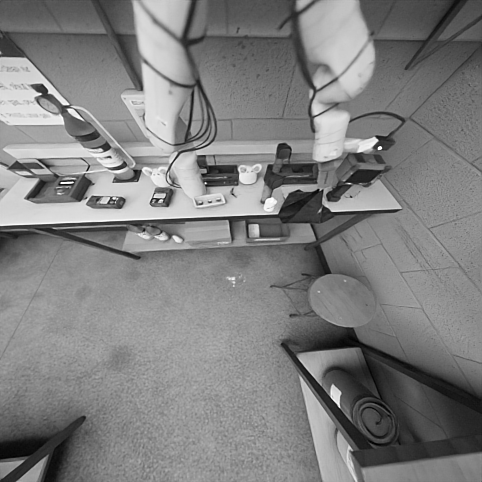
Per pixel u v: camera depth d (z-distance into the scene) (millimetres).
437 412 660
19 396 969
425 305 667
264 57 461
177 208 647
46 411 939
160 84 268
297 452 881
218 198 653
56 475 823
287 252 1507
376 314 914
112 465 844
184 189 639
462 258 545
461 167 527
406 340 759
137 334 1145
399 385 815
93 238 1537
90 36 404
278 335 1162
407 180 690
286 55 460
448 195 565
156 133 380
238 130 668
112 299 1261
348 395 709
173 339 1135
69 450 866
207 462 856
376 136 376
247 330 1173
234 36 420
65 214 619
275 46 441
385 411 653
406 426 799
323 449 764
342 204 678
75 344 1107
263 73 495
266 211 649
